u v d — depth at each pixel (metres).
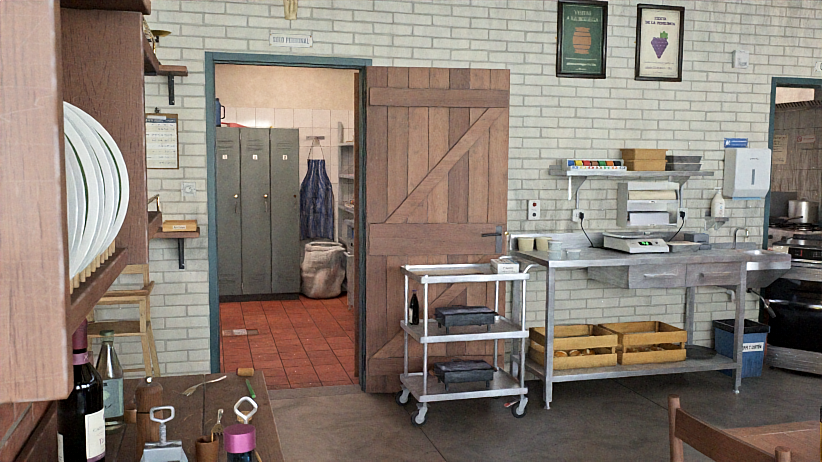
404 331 4.465
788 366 5.242
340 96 8.208
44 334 0.439
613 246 4.854
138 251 1.016
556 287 5.019
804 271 5.087
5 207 0.427
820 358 5.108
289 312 7.215
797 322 5.183
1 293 0.431
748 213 5.362
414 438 3.967
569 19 4.848
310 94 8.123
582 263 4.383
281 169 7.664
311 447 3.830
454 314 4.404
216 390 1.856
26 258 0.433
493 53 4.747
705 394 4.759
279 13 4.380
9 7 0.418
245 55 4.352
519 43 4.785
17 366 0.437
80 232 0.548
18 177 0.428
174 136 4.278
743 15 5.195
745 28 5.210
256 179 7.608
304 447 3.830
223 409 1.716
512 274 4.154
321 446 3.844
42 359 0.440
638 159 4.845
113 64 0.985
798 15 5.313
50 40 0.425
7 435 1.221
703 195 5.249
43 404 1.471
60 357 0.443
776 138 7.689
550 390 4.436
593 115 4.970
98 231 0.646
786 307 5.222
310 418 4.260
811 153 7.259
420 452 3.777
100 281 0.761
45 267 0.436
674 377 5.130
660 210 5.166
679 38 5.066
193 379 1.947
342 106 8.226
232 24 4.317
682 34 5.059
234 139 7.514
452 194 4.637
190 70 4.281
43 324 0.439
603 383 4.980
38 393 0.441
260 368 5.274
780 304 5.246
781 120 7.632
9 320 0.434
